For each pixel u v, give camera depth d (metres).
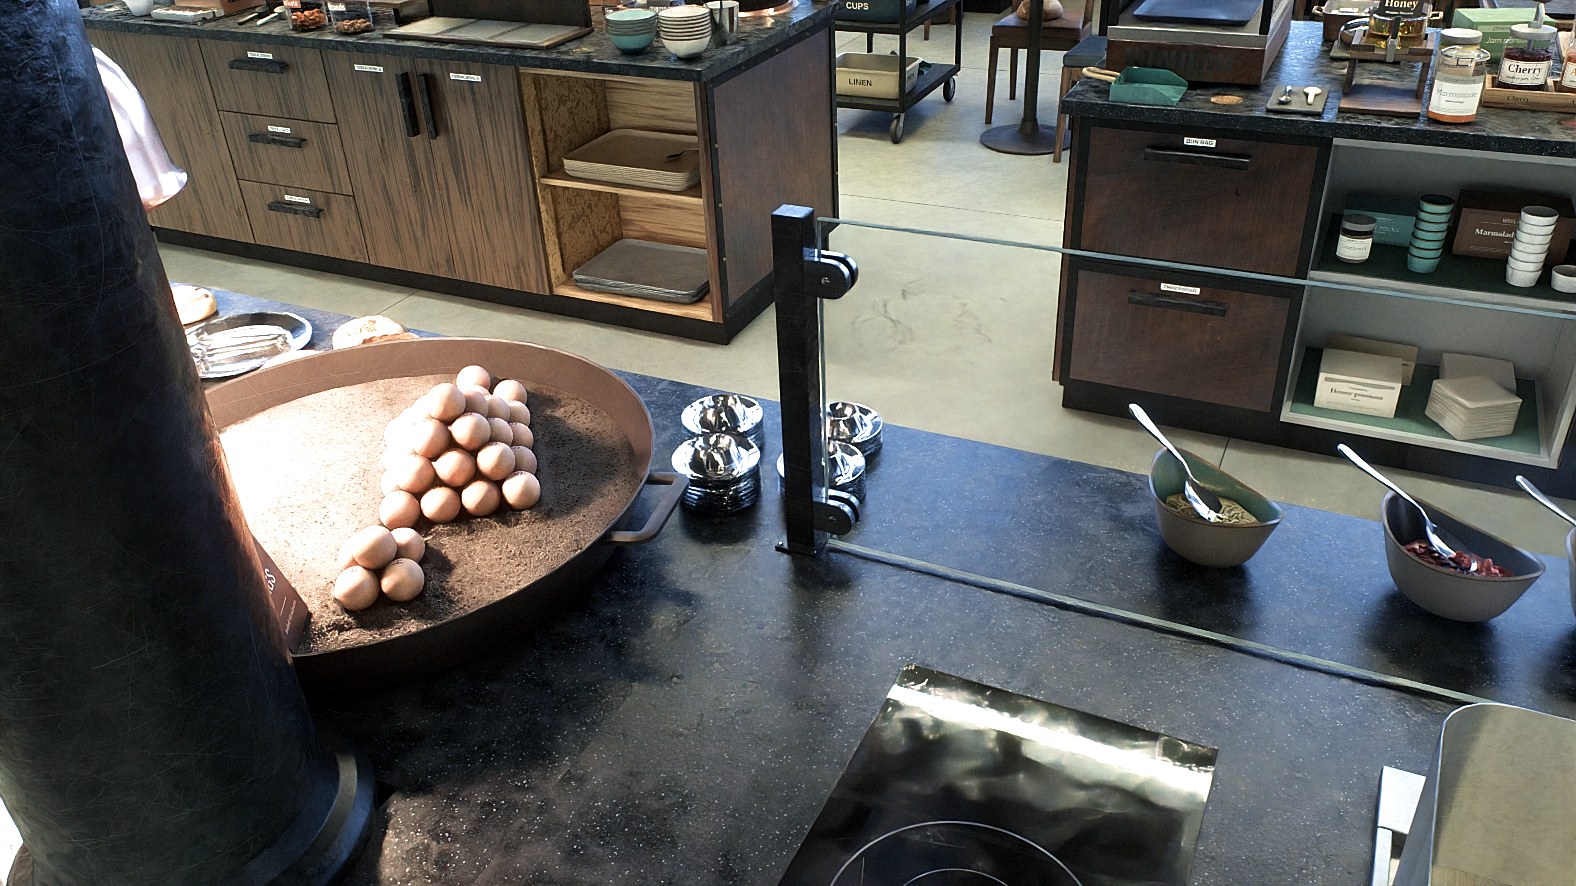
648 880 1.015
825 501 1.369
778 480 1.491
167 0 4.453
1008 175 5.175
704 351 3.862
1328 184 2.993
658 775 1.116
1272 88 2.950
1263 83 2.990
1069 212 3.127
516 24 3.854
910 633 1.272
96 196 0.753
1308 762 1.097
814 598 1.329
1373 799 1.057
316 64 3.986
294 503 1.439
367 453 1.533
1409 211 3.030
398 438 1.499
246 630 0.929
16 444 0.750
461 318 4.154
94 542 0.801
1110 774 1.093
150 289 0.810
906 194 5.026
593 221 4.169
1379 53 2.753
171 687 0.876
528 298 4.170
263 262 4.673
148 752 0.883
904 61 5.385
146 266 0.806
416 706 1.208
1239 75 2.940
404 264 4.255
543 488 1.429
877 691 1.199
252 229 4.519
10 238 0.707
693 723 1.171
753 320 4.044
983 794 1.079
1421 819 0.884
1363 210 3.048
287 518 1.411
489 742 1.161
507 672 1.246
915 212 4.843
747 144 3.716
